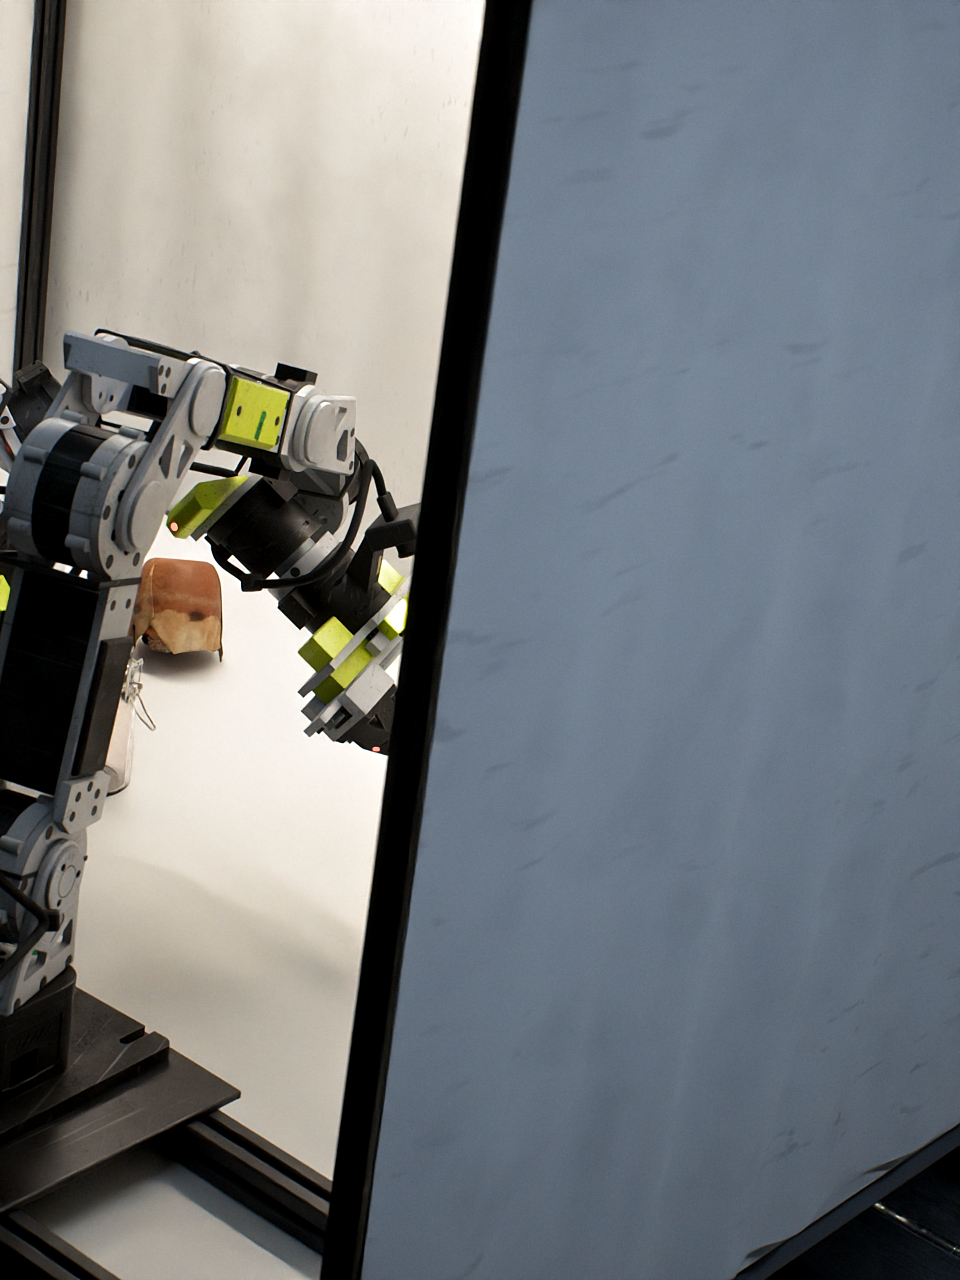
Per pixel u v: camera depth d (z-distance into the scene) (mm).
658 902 1544
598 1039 1558
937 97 1463
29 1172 1731
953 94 1469
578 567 1362
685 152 1307
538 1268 1602
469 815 1376
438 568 1307
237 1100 1891
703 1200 1727
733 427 1429
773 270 1403
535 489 1318
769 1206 1806
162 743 2330
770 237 1391
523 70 1207
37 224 2742
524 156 1227
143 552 1751
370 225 2516
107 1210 1768
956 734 1764
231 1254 1744
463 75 2399
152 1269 1721
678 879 1550
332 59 2486
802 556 1537
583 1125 1580
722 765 1537
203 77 2589
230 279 2631
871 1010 1817
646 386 1353
